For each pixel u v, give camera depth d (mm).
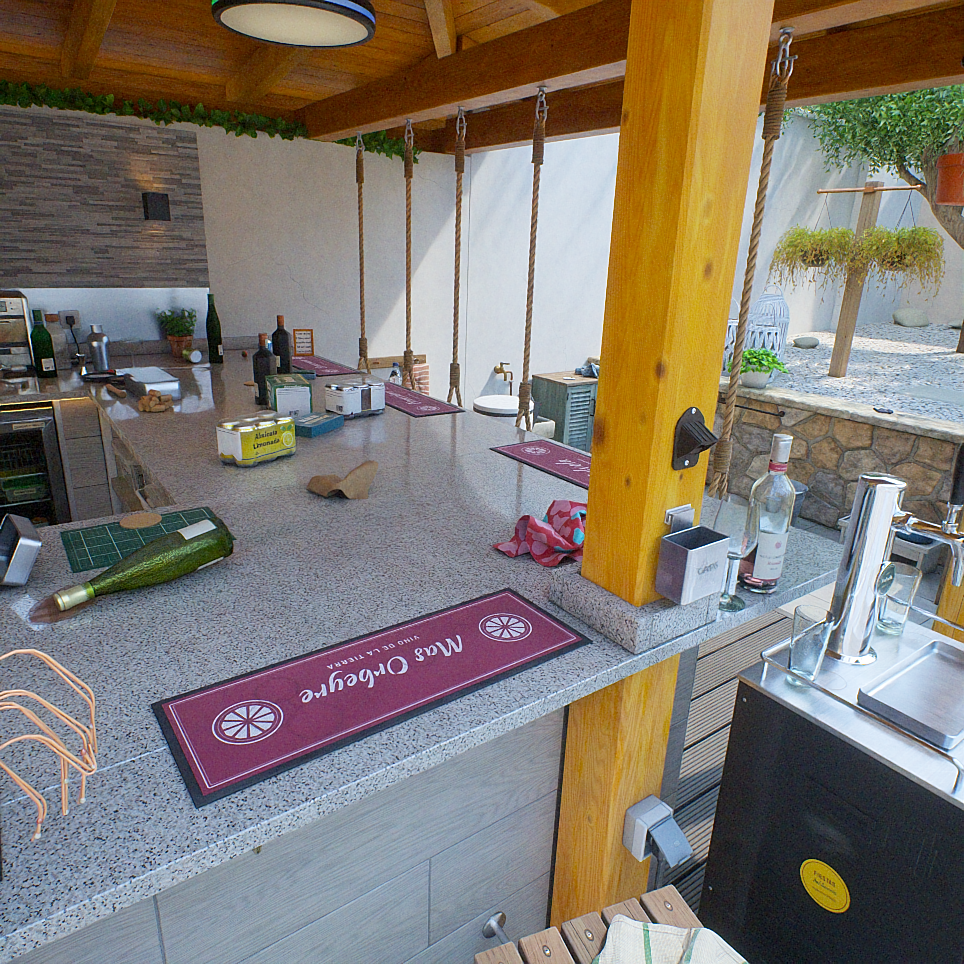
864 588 1257
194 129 3499
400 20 3233
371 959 1188
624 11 1964
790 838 1218
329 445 2143
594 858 1313
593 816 1295
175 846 719
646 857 1263
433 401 2772
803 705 1169
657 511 1076
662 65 919
